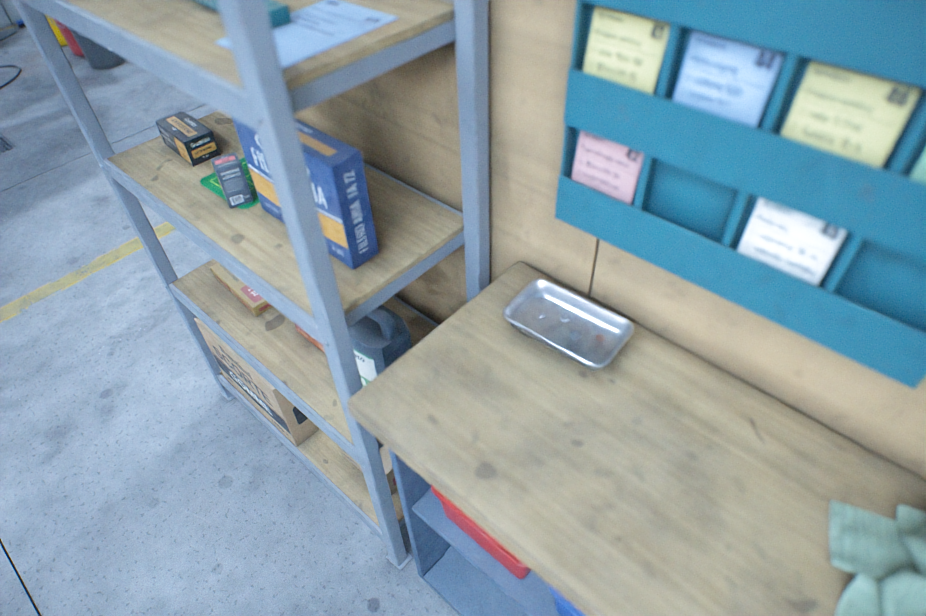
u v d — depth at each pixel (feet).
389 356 3.957
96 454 6.258
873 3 1.751
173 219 4.001
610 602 2.315
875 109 1.968
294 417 5.468
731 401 2.958
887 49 1.790
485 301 3.515
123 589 5.263
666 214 2.812
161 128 4.461
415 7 2.870
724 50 2.206
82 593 5.248
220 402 6.687
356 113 4.143
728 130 2.276
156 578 5.325
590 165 2.922
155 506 5.820
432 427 2.912
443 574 4.899
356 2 2.950
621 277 3.265
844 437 2.791
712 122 2.302
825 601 2.286
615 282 3.319
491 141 3.373
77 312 7.794
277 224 3.845
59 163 10.502
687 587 2.344
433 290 4.790
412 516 4.140
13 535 5.647
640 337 3.276
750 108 2.232
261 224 3.851
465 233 3.789
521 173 3.351
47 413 6.654
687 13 2.138
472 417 2.945
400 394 3.058
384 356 3.922
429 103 3.556
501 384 3.082
